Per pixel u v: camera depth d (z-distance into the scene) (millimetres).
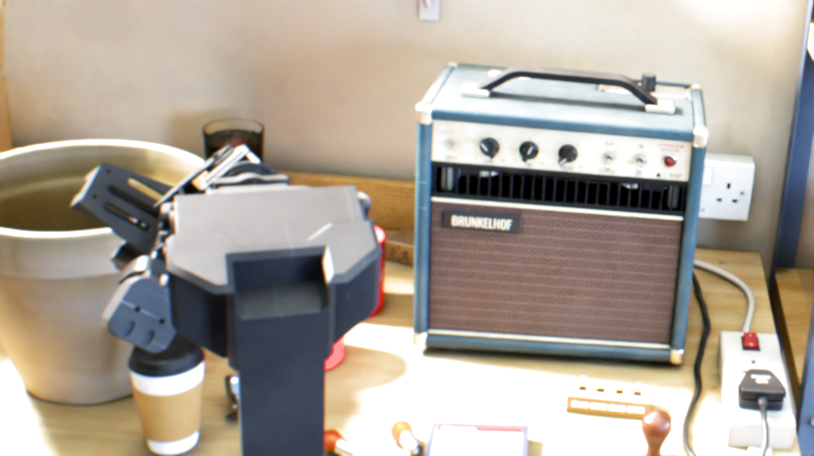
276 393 539
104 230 990
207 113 1510
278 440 556
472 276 1246
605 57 1549
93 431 1046
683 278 1265
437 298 1250
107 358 1060
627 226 1247
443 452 1072
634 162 1222
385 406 1159
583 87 1301
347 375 1203
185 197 548
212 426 1083
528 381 1243
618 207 1236
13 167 1117
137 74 1481
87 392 1071
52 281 990
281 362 530
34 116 1482
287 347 527
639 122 1208
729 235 1660
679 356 1297
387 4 1490
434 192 1206
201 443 1056
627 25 1537
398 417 1144
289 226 548
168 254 507
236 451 1053
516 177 1293
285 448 560
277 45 1490
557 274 1257
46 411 1063
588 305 1274
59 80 1470
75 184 1168
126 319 796
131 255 879
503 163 1207
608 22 1533
